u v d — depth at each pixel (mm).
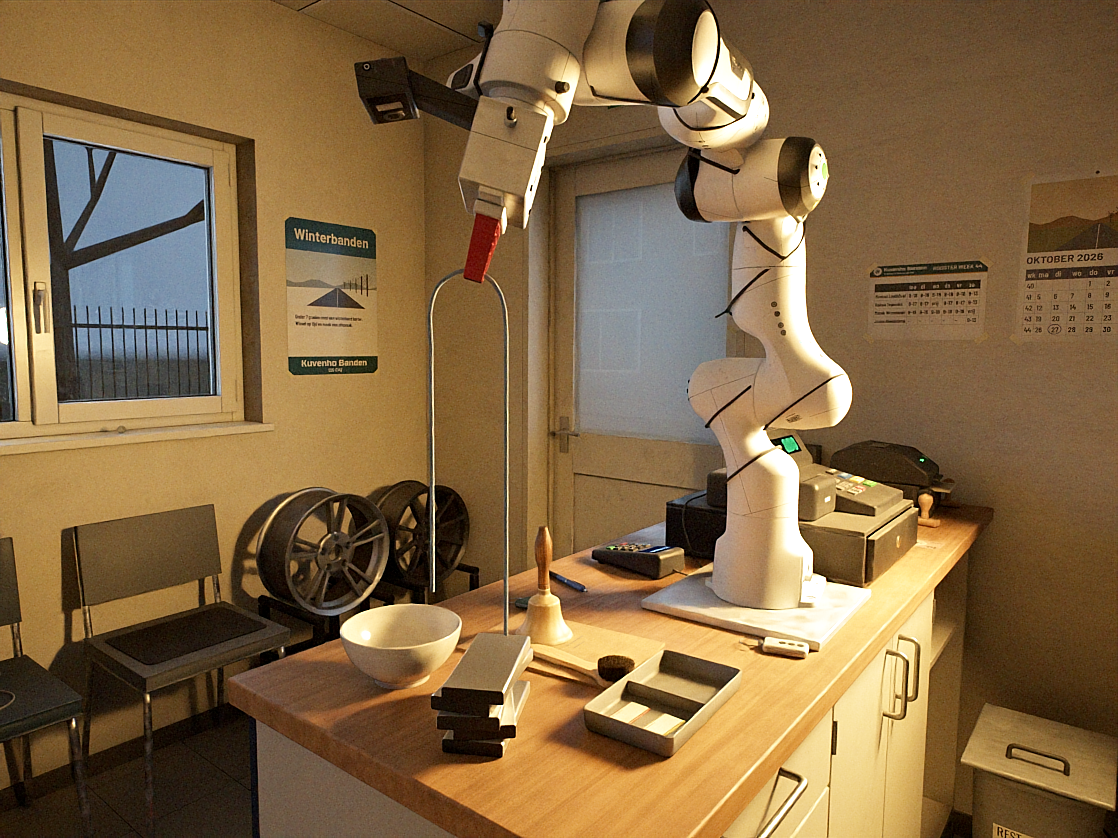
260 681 917
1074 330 1846
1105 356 1812
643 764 740
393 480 3233
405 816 754
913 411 2090
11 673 1976
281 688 898
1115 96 1766
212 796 2242
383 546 2807
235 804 2204
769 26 2268
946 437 2042
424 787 702
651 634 1076
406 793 719
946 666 2029
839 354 2206
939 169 2008
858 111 2126
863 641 1056
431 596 3420
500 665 793
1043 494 1911
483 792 692
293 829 891
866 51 2102
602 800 681
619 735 779
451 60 3109
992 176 1933
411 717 830
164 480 2464
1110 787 1448
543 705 861
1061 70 1827
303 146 2788
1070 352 1855
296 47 2740
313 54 2797
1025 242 1897
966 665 2050
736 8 2329
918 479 1791
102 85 2245
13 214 2193
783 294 1109
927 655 1537
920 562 1452
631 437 2869
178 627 2296
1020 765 1522
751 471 1148
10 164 2179
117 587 2272
